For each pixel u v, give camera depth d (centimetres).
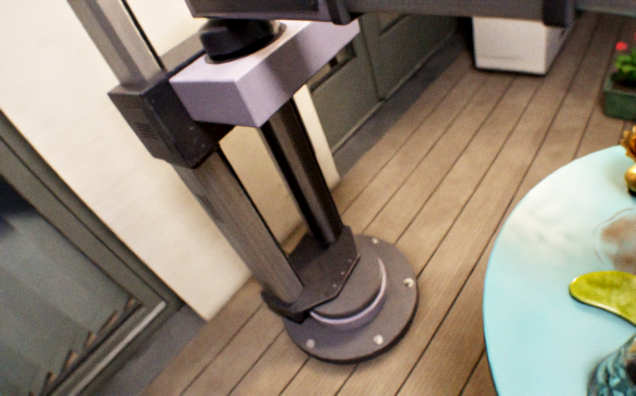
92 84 85.7
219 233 127.6
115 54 59.4
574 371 30.7
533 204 46.1
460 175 149.5
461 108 183.6
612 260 37.0
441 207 140.2
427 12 27.0
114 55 59.9
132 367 128.1
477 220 130.4
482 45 189.9
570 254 39.4
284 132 93.7
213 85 54.8
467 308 107.9
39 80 76.8
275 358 115.2
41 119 79.3
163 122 62.1
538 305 36.5
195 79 56.8
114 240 116.5
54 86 79.5
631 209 40.5
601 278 35.5
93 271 137.3
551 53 181.4
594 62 177.9
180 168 77.5
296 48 59.8
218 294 134.8
